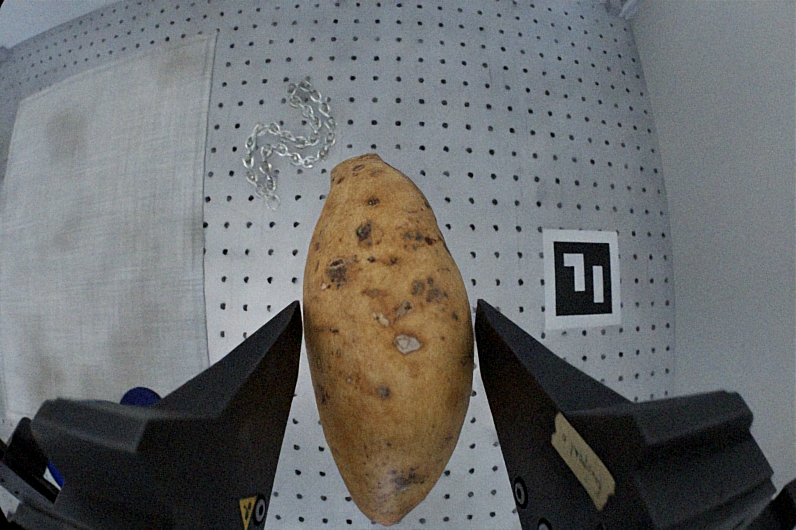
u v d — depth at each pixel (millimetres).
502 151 432
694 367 380
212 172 406
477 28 452
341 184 129
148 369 368
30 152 381
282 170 410
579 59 460
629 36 477
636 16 460
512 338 101
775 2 209
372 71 432
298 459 374
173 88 409
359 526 369
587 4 477
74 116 394
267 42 428
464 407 114
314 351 117
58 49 405
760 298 283
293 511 365
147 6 424
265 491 90
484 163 428
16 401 336
